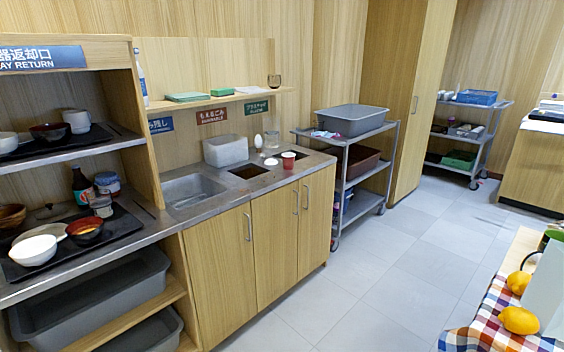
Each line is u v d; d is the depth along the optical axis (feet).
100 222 3.429
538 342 2.689
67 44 2.765
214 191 4.922
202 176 5.083
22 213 3.565
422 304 6.019
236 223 4.404
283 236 5.351
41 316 3.879
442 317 5.734
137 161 4.077
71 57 2.805
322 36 7.116
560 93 9.478
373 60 8.366
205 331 4.621
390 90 8.282
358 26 8.001
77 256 3.135
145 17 4.334
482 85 10.873
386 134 8.769
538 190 8.787
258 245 4.922
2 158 2.817
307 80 7.198
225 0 5.124
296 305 6.001
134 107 3.525
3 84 3.445
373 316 5.758
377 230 8.389
